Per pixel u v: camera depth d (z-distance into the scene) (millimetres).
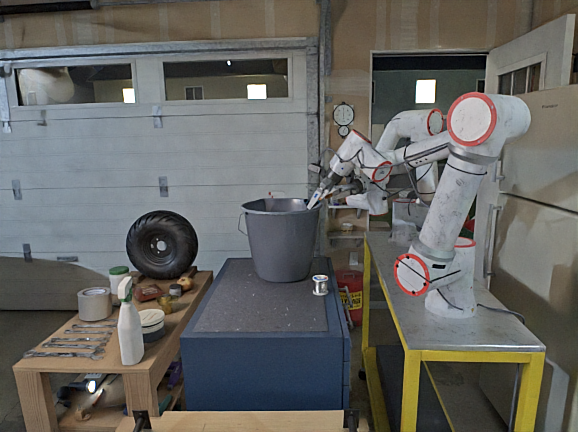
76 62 2851
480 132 820
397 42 2812
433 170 1642
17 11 2742
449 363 2438
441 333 1018
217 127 2927
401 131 1659
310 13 2788
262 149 2950
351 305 1280
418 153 1129
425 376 1799
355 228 3112
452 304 1092
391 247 1815
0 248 3186
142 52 2794
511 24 2761
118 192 3054
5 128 2969
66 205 3087
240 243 3115
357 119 2935
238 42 2794
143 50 2774
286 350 1027
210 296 1293
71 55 2809
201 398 1066
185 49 2765
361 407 2061
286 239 1317
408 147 1188
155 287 1743
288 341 1022
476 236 3070
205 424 898
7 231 3152
